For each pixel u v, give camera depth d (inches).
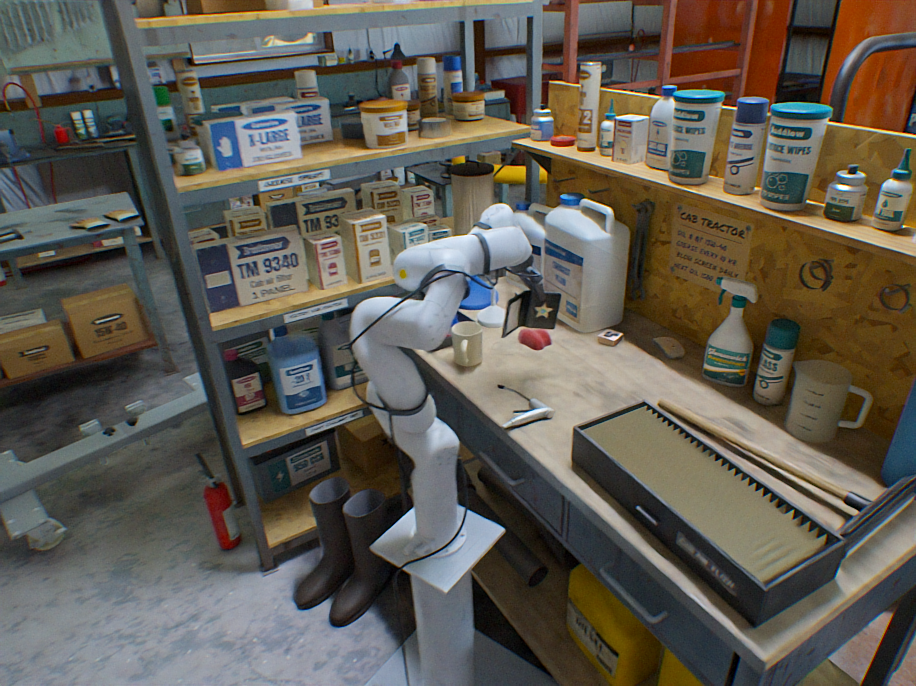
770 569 39.28
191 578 89.19
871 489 48.96
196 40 59.27
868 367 53.66
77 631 82.14
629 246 74.56
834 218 49.18
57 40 182.74
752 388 61.71
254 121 68.17
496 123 85.15
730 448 54.05
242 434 81.26
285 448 93.03
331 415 84.46
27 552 94.53
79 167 207.09
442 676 62.47
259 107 74.39
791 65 326.25
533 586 76.20
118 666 77.55
